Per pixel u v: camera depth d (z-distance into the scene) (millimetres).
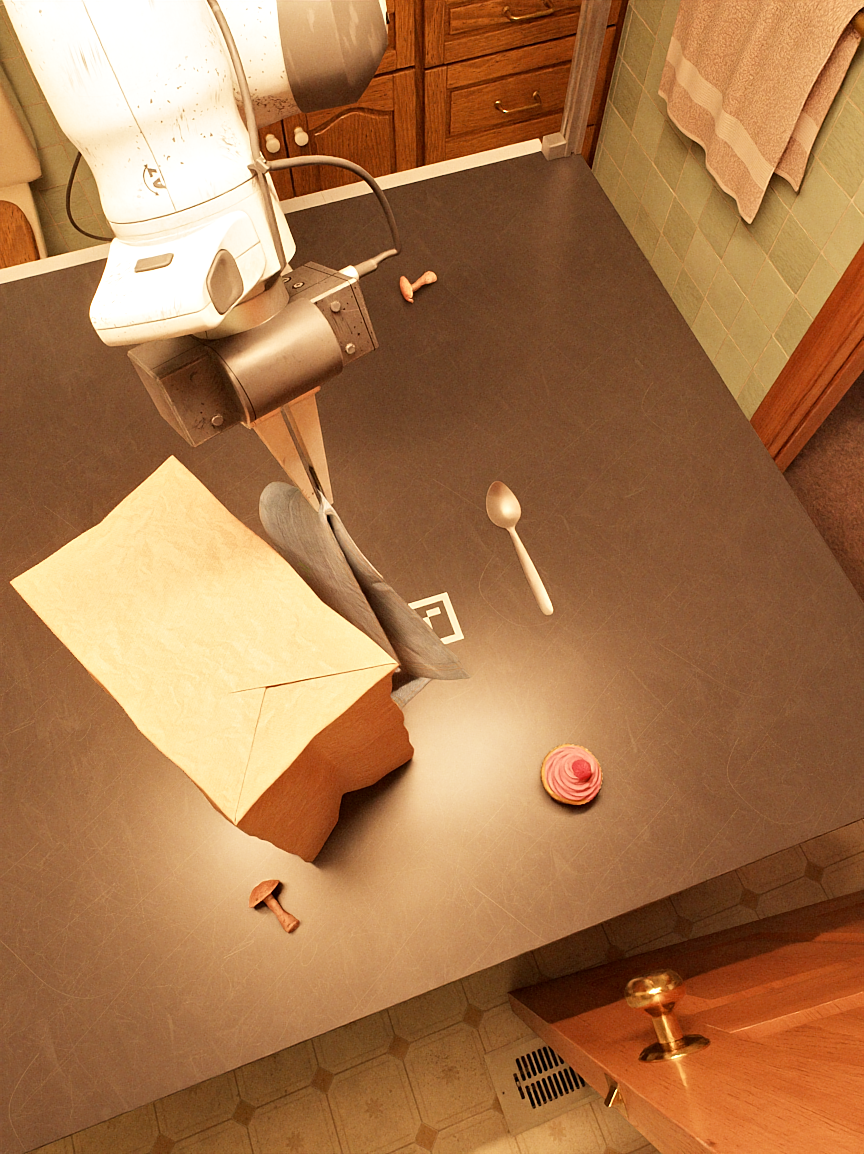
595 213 1229
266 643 562
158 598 576
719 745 892
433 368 1105
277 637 564
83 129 364
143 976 795
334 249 1196
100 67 343
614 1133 1455
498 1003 1540
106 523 604
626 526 1005
